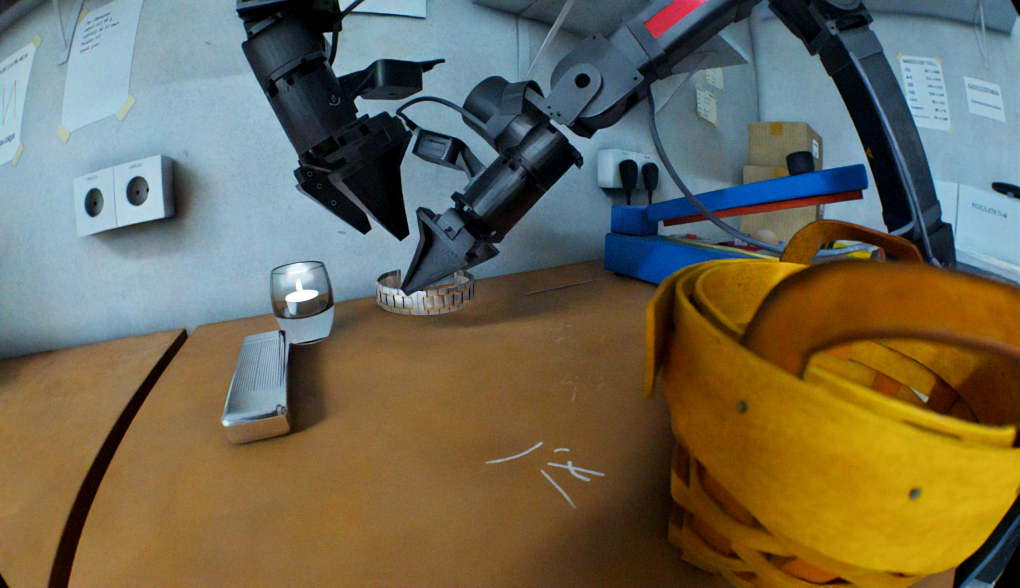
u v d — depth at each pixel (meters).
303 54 0.183
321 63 0.198
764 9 0.881
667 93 0.776
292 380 0.258
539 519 0.140
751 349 0.064
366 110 0.442
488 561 0.117
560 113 0.255
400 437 0.201
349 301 0.472
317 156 0.254
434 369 0.289
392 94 0.265
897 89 0.117
